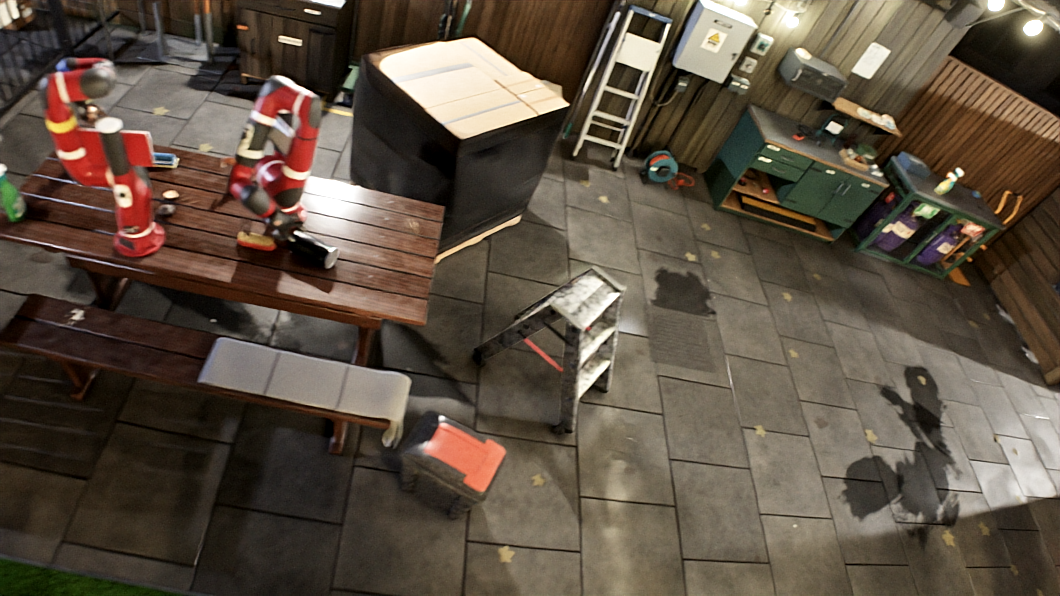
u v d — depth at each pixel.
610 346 3.149
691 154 5.282
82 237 2.150
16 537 2.003
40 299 2.230
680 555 2.889
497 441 3.013
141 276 2.486
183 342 2.339
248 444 2.592
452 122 2.939
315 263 2.443
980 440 4.273
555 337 3.591
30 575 1.949
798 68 4.213
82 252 2.111
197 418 2.585
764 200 5.372
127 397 2.532
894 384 4.366
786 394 3.893
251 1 3.735
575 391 2.911
